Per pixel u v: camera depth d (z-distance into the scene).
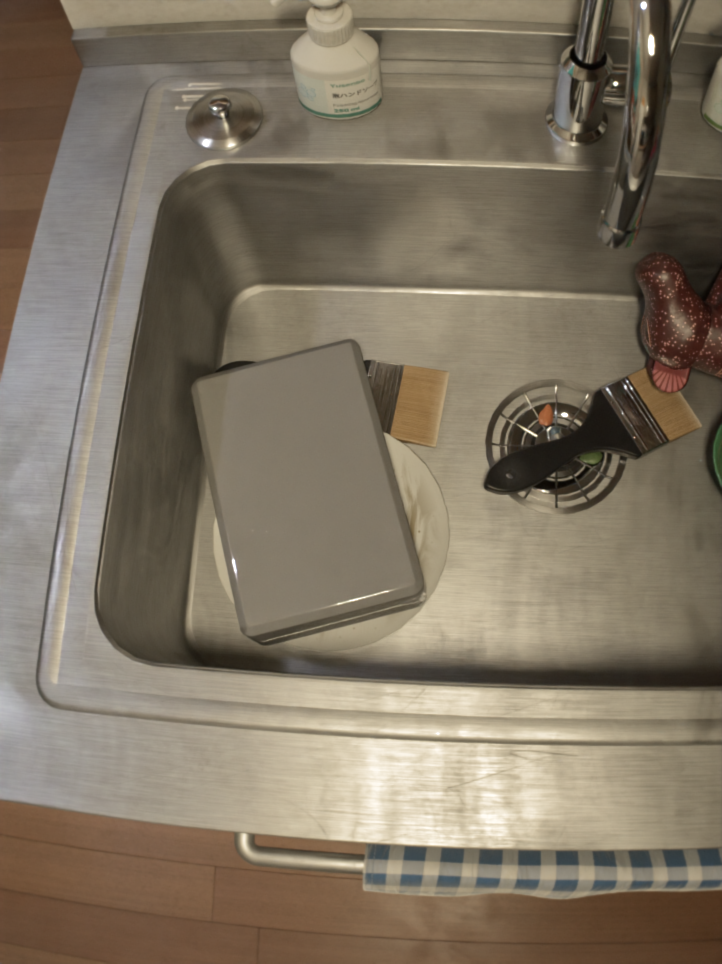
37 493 0.667
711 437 0.860
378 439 0.772
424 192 0.792
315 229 0.850
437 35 0.769
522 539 0.833
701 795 0.570
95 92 0.806
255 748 0.596
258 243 0.875
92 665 0.617
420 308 0.922
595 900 1.289
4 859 1.337
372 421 0.777
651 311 0.819
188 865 1.332
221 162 0.768
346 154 0.762
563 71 0.696
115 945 1.285
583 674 0.787
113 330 0.711
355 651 0.803
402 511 0.753
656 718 0.589
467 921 1.287
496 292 0.924
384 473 0.760
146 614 0.727
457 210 0.812
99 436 0.679
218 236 0.850
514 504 0.845
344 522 0.746
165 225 0.762
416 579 0.728
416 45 0.782
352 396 0.785
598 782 0.578
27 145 1.848
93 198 0.761
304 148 0.766
